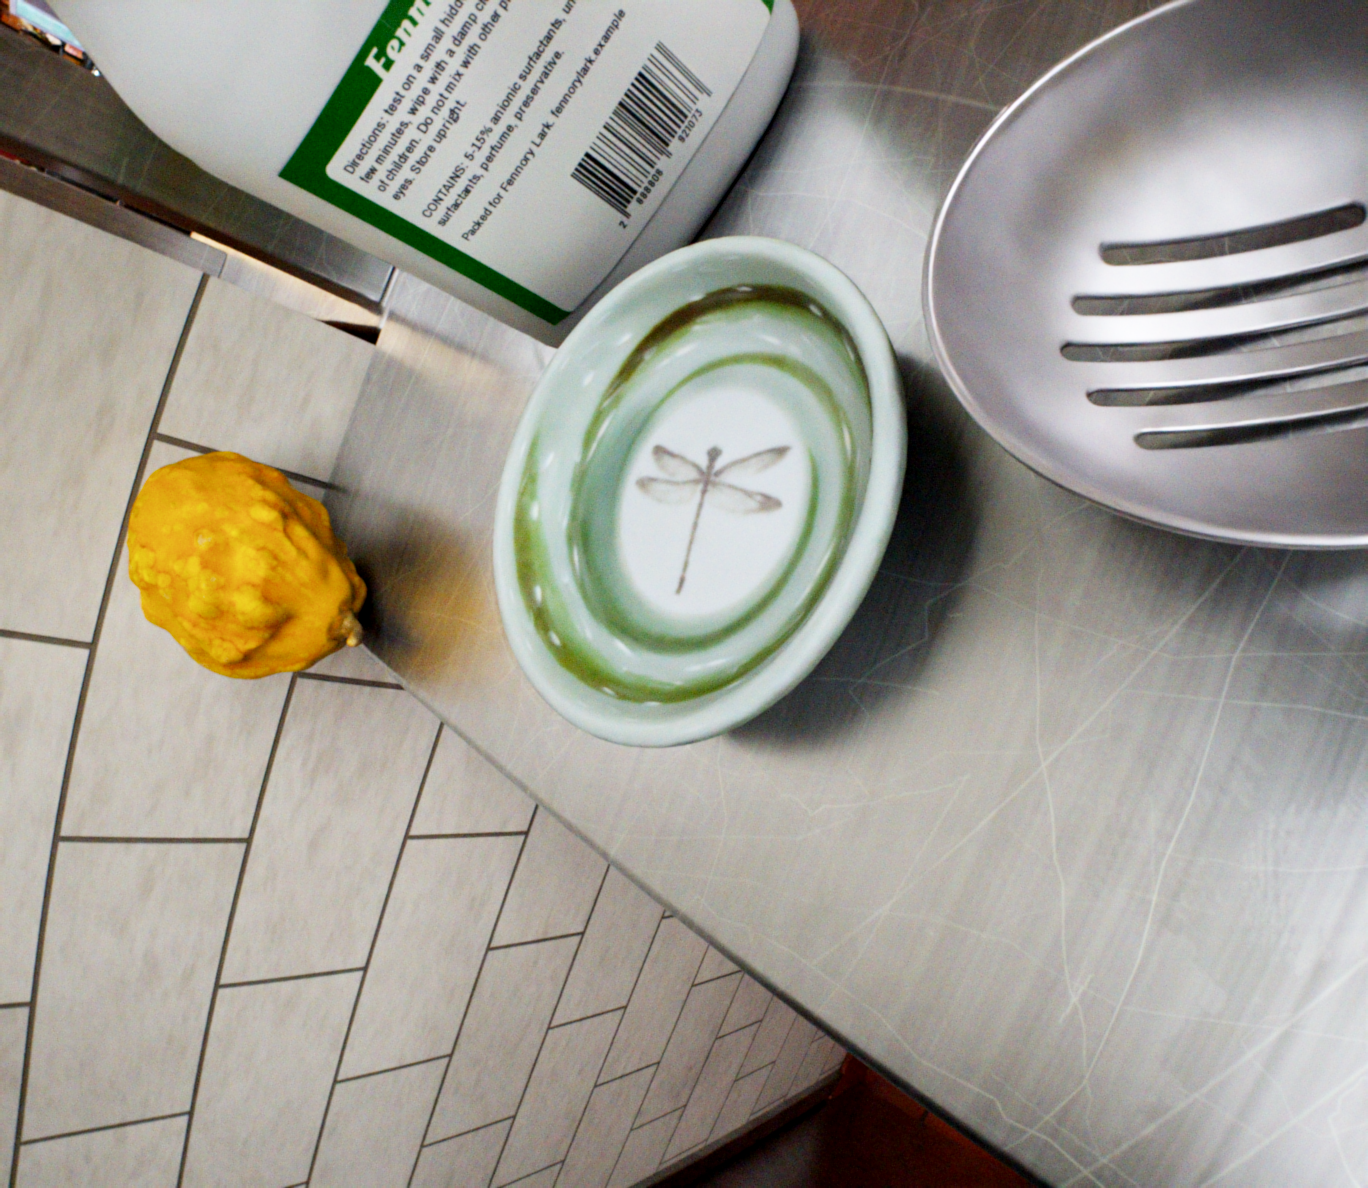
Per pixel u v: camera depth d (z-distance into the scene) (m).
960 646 0.126
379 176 0.135
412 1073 0.423
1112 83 0.096
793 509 0.139
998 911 0.114
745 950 0.140
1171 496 0.093
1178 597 0.106
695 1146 0.742
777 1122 0.861
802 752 0.140
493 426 0.221
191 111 0.114
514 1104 0.502
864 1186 0.809
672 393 0.163
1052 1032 0.105
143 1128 0.305
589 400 0.171
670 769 0.158
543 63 0.134
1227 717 0.099
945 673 0.126
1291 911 0.090
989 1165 0.896
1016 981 0.110
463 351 0.240
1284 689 0.095
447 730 0.371
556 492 0.173
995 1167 0.893
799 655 0.116
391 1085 0.413
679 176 0.165
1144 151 0.102
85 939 0.268
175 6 0.100
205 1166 0.335
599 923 0.505
